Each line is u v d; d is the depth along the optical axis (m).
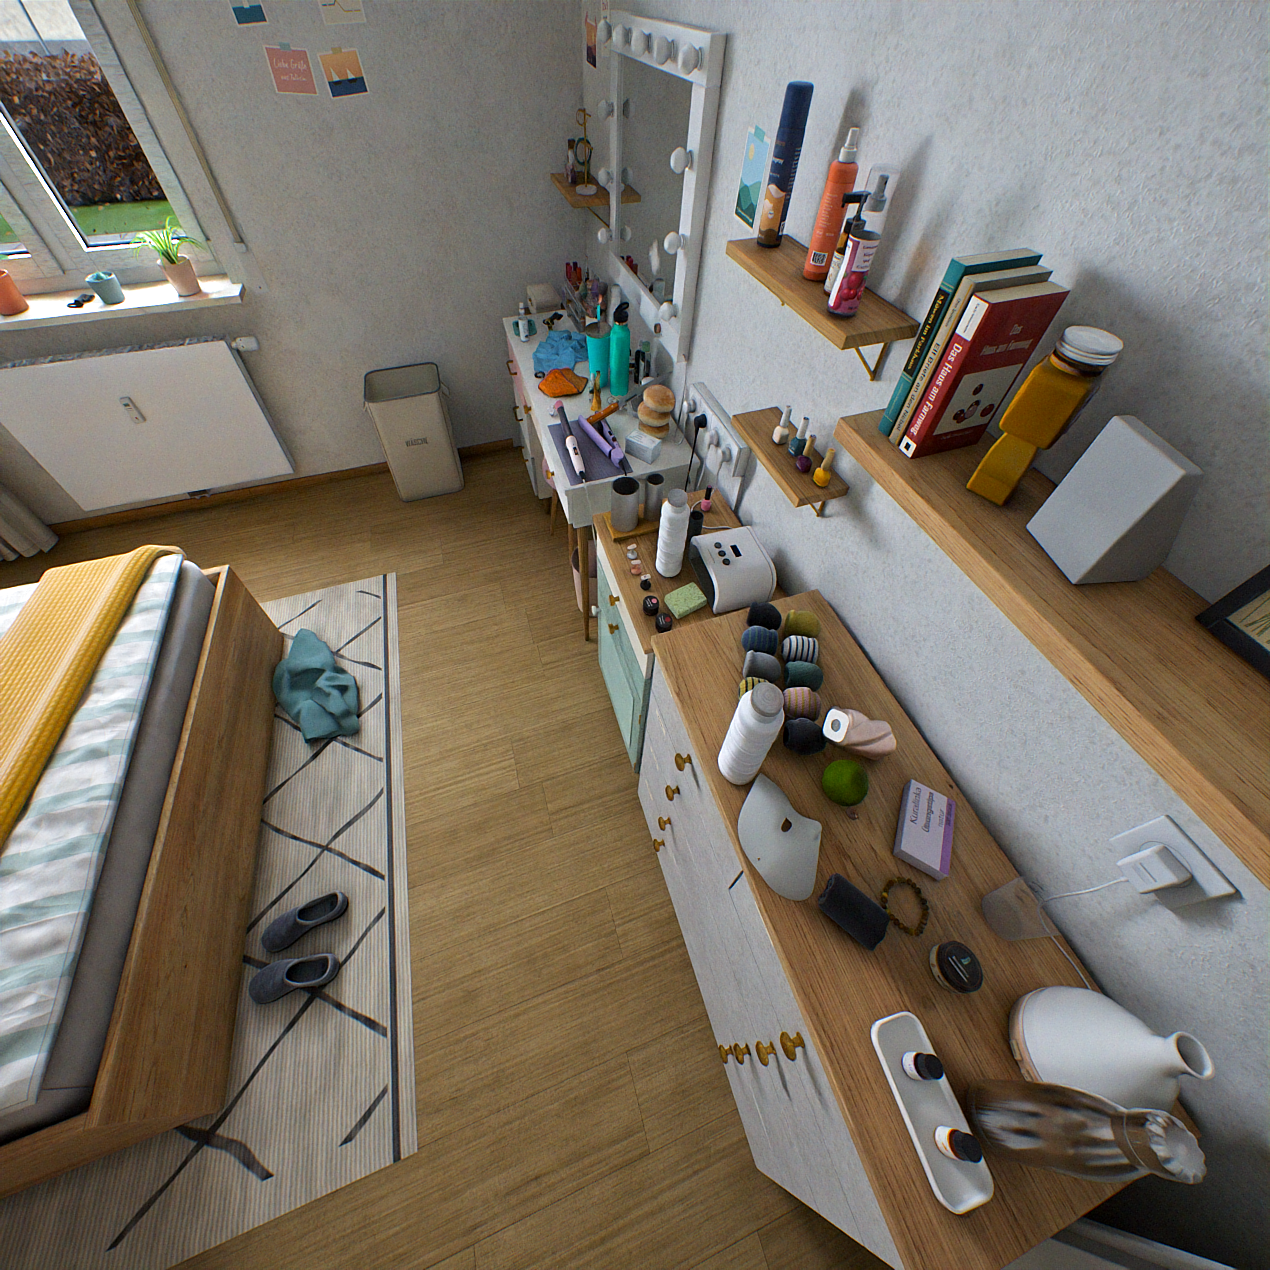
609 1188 1.183
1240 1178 0.595
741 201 1.142
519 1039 1.345
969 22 0.623
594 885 1.570
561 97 1.978
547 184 2.156
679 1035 1.352
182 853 1.298
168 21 1.566
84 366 1.997
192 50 1.619
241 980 1.414
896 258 0.789
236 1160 1.203
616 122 1.634
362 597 2.260
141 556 1.548
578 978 1.426
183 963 1.226
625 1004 1.391
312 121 1.810
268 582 2.318
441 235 2.161
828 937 0.727
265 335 2.207
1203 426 0.496
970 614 0.791
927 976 0.700
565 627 2.174
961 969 0.674
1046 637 0.503
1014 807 0.785
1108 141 0.521
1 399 1.986
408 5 1.696
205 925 1.325
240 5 1.588
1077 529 0.520
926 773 0.875
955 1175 0.582
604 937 1.486
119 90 1.689
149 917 1.156
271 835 1.647
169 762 1.356
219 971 1.341
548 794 1.739
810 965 0.707
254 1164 1.199
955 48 0.645
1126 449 0.471
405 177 1.995
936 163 0.698
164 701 1.385
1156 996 0.643
